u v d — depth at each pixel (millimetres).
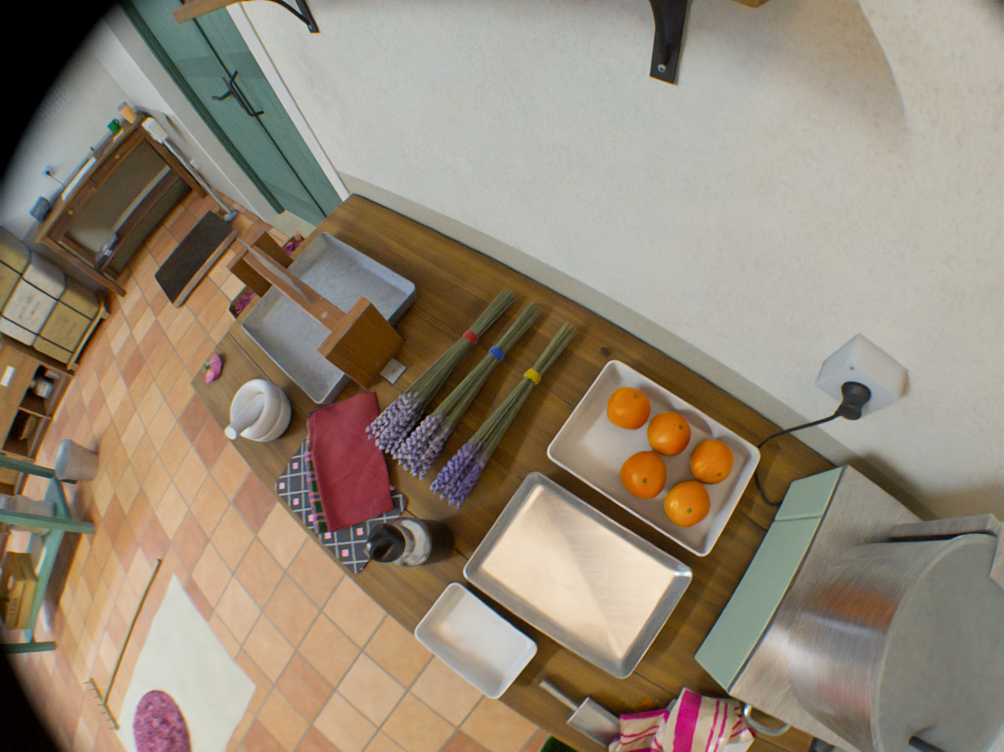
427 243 803
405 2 302
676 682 534
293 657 1303
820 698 310
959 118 148
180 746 1072
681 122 308
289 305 770
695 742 446
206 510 1504
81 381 1813
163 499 1522
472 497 637
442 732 1220
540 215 571
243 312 781
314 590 1397
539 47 304
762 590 480
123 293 2005
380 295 761
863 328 369
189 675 1238
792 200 307
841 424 533
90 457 1523
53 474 1355
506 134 447
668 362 697
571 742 509
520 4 264
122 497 1526
